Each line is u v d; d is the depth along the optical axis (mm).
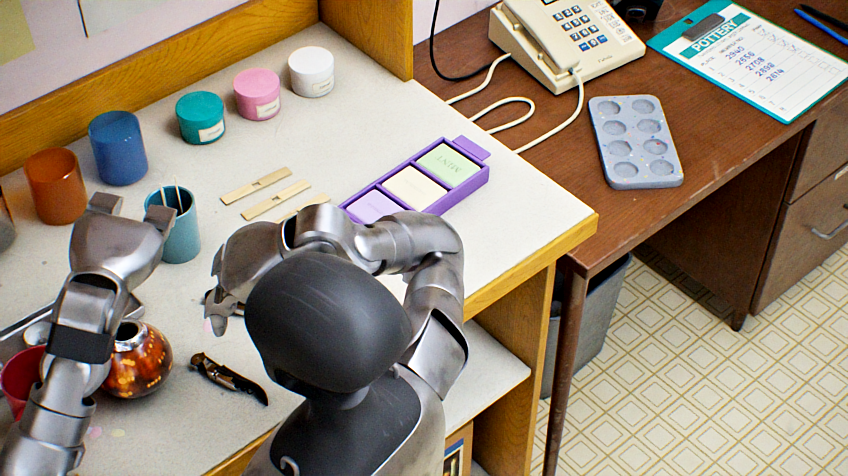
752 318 2715
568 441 2479
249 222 1649
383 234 1295
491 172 1723
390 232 1308
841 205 2542
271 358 1024
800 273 2613
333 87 1855
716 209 2494
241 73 1799
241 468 1401
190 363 1463
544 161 1978
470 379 1954
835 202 2504
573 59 2071
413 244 1326
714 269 2592
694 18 2255
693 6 2287
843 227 2507
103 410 1427
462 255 1388
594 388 2574
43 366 1067
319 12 1964
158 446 1392
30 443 1061
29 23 1620
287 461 1088
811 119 2083
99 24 1694
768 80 2124
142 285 1567
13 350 1485
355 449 1097
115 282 1096
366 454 1103
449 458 2161
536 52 2109
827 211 2501
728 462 2446
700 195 1940
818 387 2580
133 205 1671
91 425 1412
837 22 2238
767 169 2324
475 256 1607
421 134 1779
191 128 1737
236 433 1406
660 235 2680
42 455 1062
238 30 1861
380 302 1005
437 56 2173
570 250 1837
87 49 1710
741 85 2114
